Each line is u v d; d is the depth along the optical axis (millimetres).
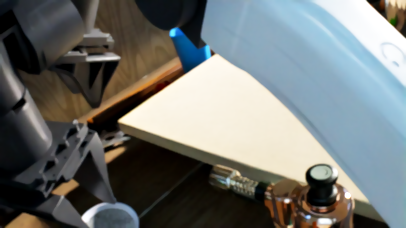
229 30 174
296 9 149
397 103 130
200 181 451
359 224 335
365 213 285
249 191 229
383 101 131
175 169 481
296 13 148
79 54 397
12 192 302
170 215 410
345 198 191
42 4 282
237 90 492
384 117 131
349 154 156
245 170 362
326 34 143
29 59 280
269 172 341
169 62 816
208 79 541
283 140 376
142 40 766
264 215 379
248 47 175
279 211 211
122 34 726
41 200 296
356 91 137
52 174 292
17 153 284
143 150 536
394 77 134
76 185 497
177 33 682
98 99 476
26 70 291
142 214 422
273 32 157
